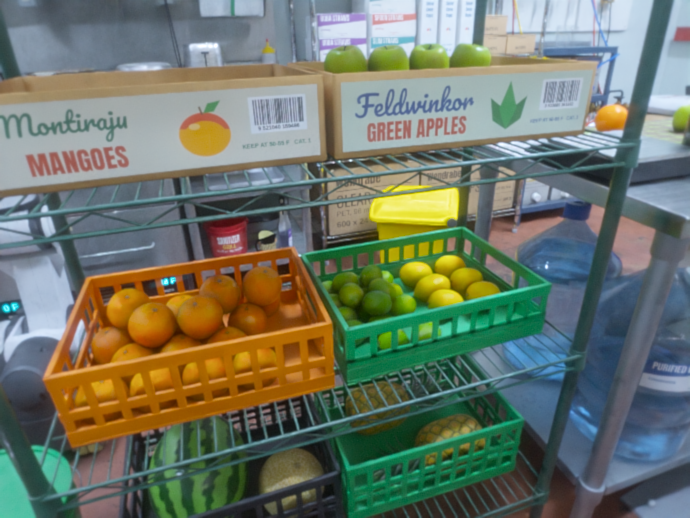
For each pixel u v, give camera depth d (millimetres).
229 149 540
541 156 599
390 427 1106
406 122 597
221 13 1952
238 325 824
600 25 2788
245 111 528
